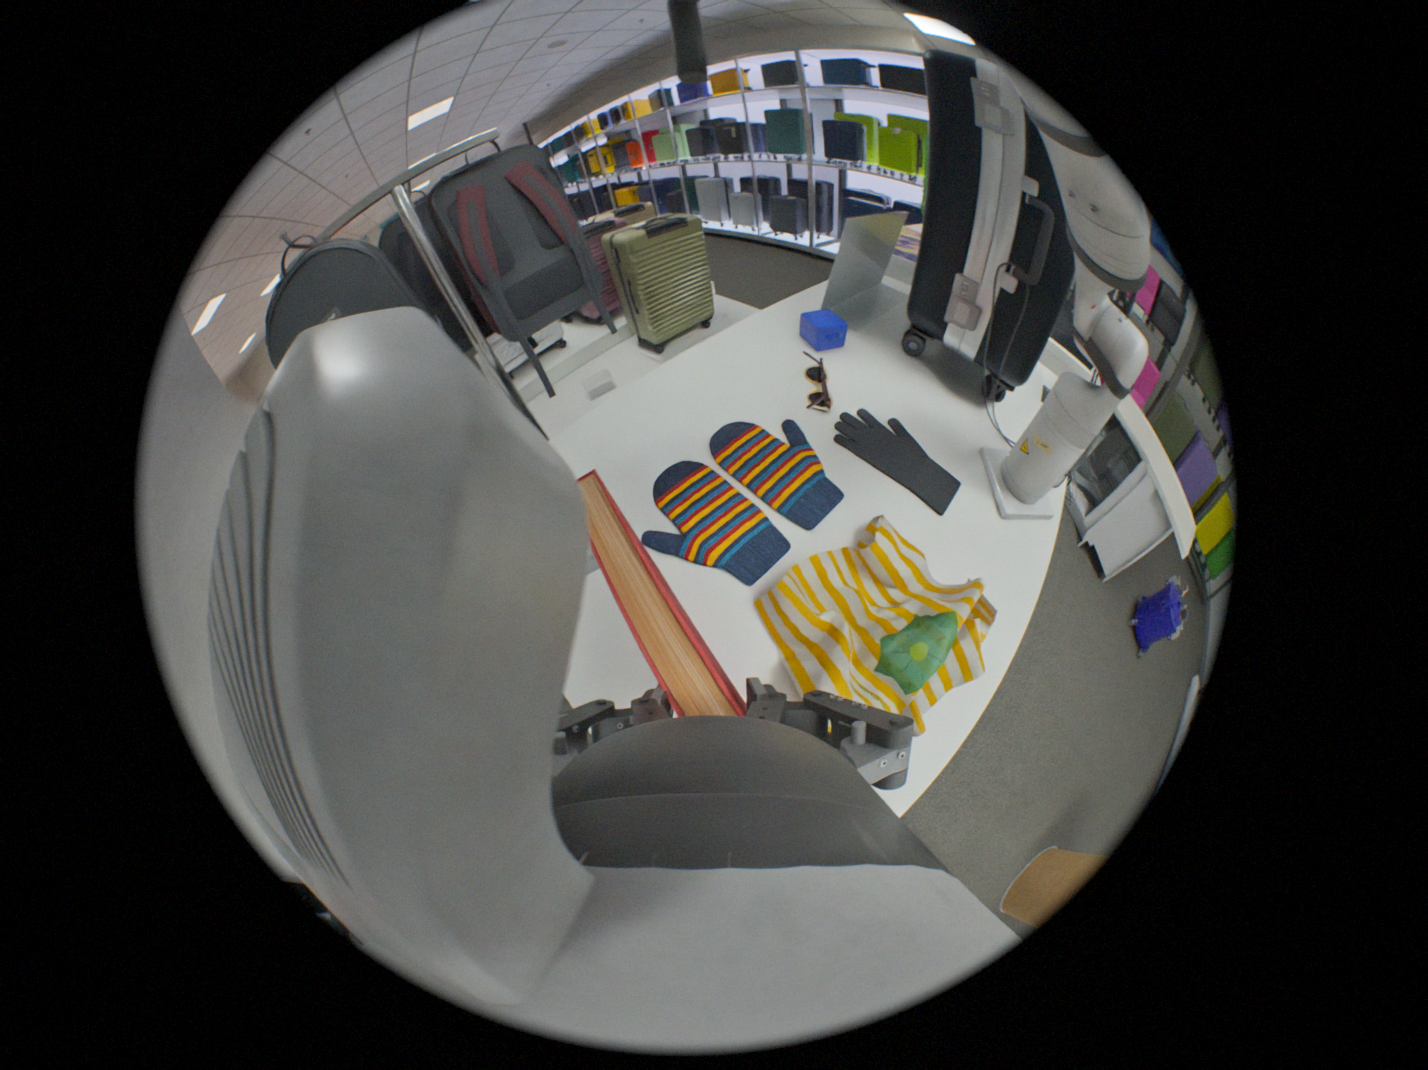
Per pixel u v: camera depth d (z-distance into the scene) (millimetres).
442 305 642
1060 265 161
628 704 333
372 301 274
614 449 528
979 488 386
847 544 387
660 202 3792
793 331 630
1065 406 214
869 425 470
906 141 1096
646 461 504
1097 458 959
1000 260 245
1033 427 286
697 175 3296
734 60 1086
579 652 372
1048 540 315
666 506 446
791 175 2570
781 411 514
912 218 1854
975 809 585
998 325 325
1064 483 348
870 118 1202
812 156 1807
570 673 359
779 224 2801
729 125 1979
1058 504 335
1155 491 391
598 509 220
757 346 615
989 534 349
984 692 253
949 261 325
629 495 477
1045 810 381
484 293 547
